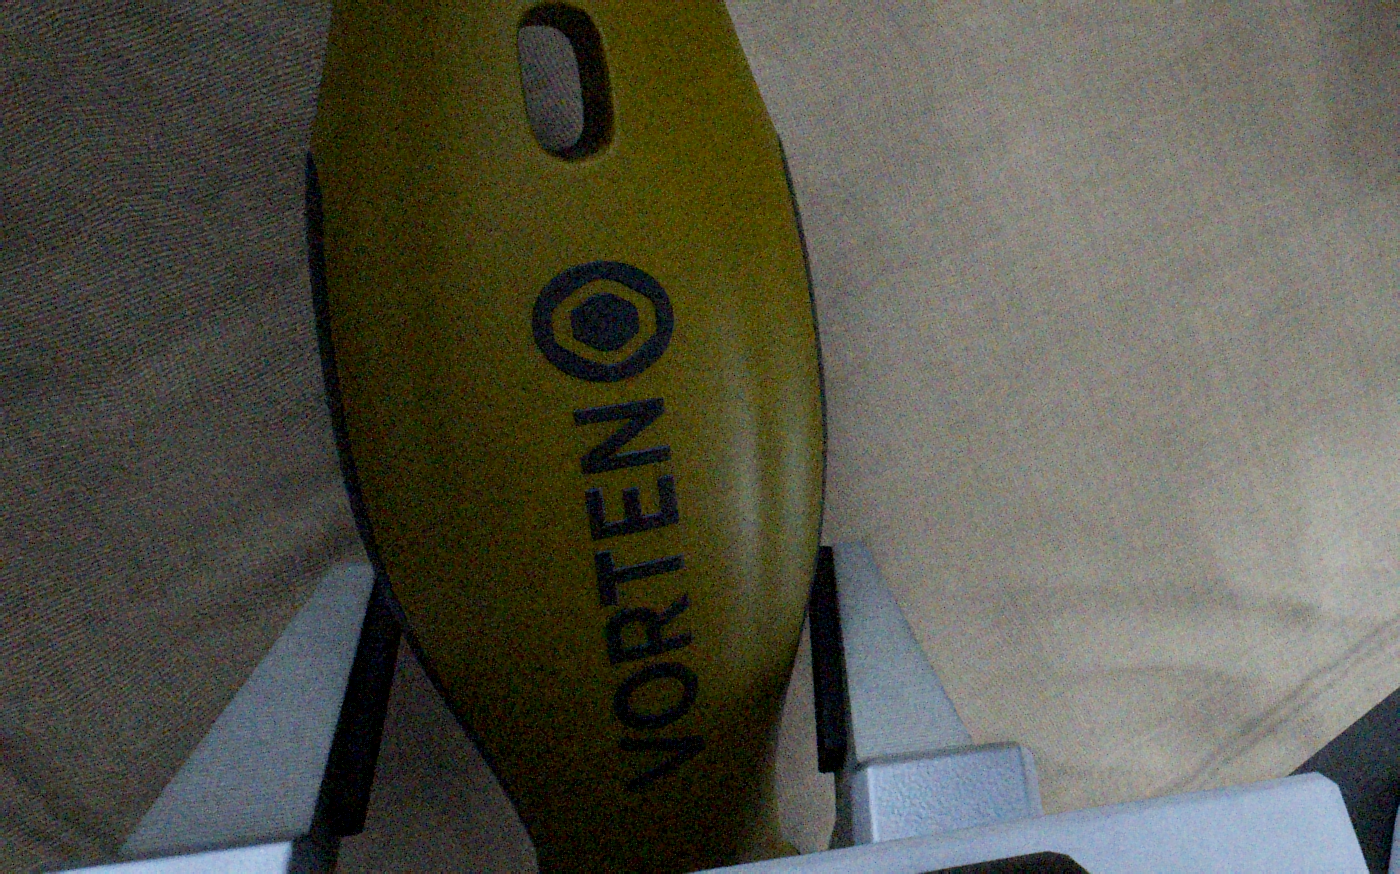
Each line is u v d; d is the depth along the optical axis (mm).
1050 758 163
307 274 111
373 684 104
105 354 104
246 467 111
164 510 108
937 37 141
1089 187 155
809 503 113
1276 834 97
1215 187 166
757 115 108
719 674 106
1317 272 178
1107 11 153
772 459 107
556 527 95
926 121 142
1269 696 184
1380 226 183
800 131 134
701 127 100
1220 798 97
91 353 104
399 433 93
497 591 95
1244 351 172
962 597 153
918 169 142
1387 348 187
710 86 103
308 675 101
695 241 98
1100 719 167
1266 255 172
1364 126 178
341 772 99
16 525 103
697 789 109
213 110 106
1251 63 166
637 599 99
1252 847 95
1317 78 172
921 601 150
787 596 113
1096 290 158
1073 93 152
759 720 114
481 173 90
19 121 100
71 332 103
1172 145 161
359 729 101
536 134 120
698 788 109
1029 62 148
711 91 103
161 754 110
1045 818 92
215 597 111
